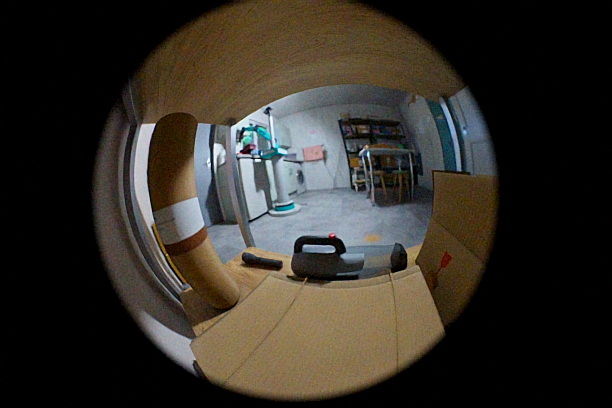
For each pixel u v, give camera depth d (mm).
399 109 1377
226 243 893
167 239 73
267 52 69
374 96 1467
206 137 1264
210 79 86
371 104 1933
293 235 983
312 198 2366
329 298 138
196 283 95
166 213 79
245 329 56
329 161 3094
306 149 3186
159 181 66
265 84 222
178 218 103
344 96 1937
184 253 97
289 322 89
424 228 362
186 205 128
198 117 229
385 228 684
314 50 69
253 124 2324
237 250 782
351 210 1297
